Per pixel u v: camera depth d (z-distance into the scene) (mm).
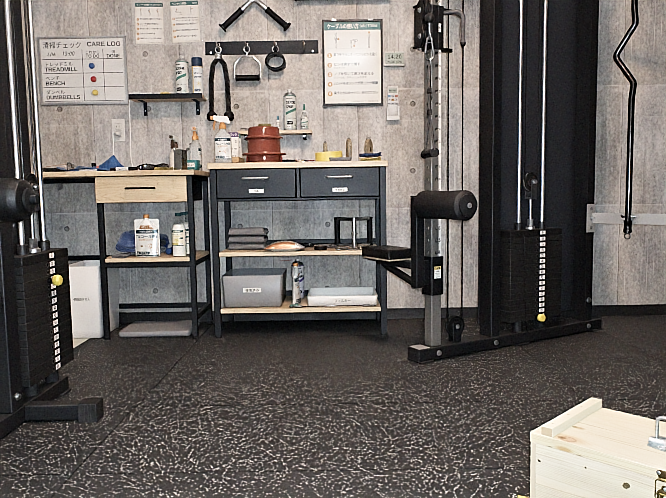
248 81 3318
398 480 1528
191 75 3315
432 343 2586
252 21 3288
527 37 2827
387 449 1711
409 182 3368
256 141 3014
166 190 2969
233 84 3319
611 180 3367
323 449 1718
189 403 2110
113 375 2450
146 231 3046
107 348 2880
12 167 2067
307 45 3297
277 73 3314
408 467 1598
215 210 2996
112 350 2842
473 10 3283
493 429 1842
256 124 3339
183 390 2250
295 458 1663
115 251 3404
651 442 1030
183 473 1584
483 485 1495
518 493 1454
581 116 2978
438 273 2565
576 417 1123
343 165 2964
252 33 3294
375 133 3343
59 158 3356
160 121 3338
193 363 2605
